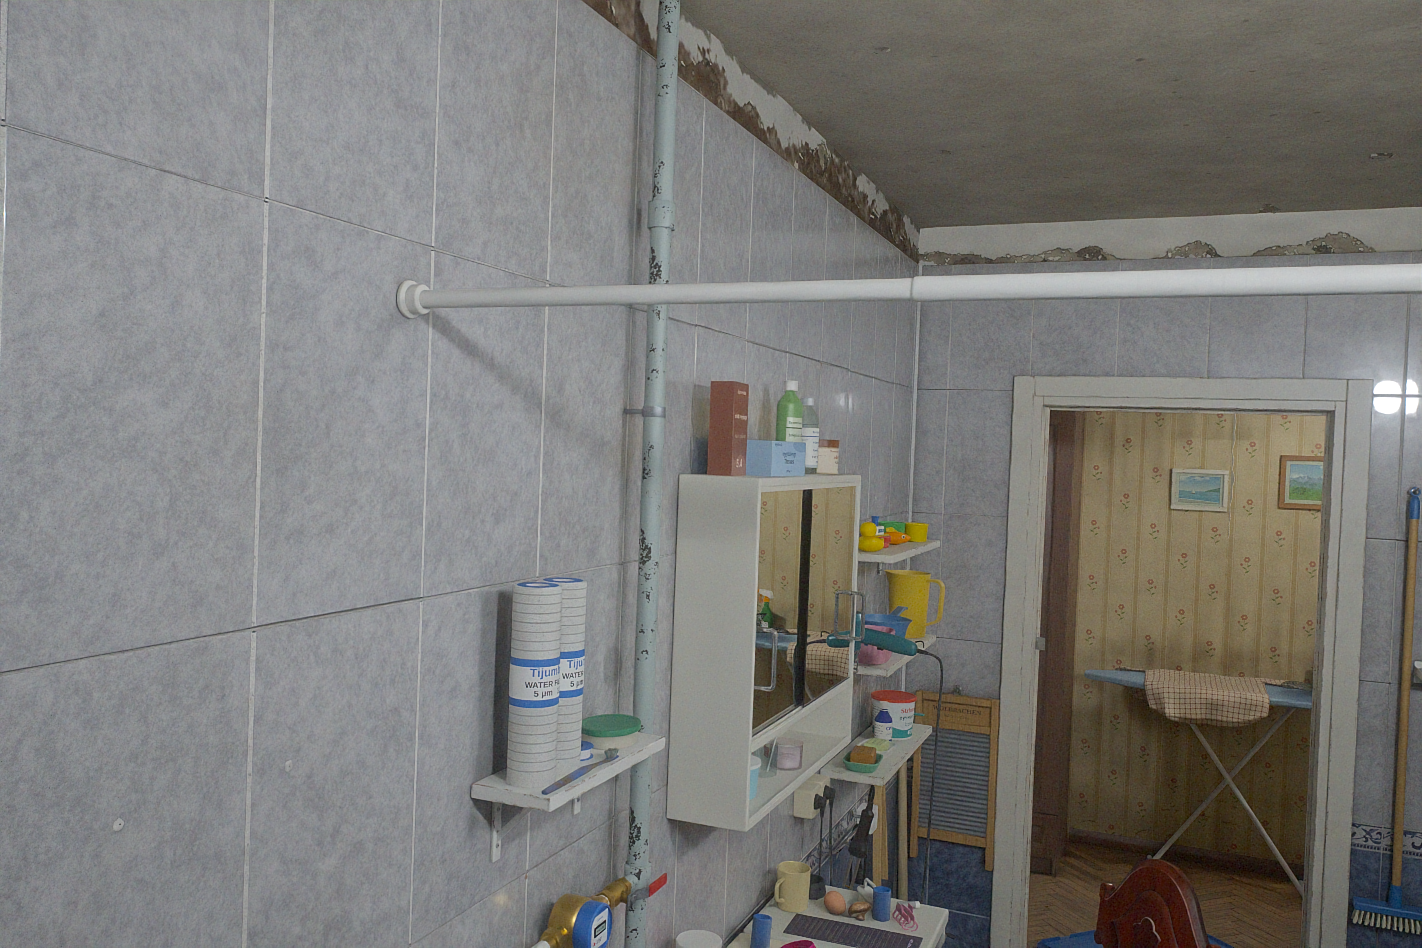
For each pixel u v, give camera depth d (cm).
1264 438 506.1
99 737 89.6
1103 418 532.9
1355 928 314.2
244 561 102.8
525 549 147.5
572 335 156.6
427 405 127.0
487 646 140.2
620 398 170.9
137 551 92.1
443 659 131.8
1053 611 490.2
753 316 222.6
